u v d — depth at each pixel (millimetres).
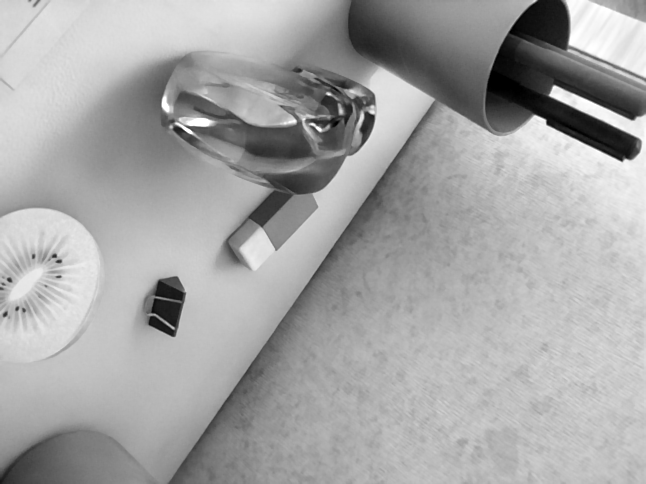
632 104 310
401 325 448
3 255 280
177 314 375
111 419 397
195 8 313
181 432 447
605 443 382
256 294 436
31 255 281
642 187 416
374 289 463
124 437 412
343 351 458
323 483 437
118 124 313
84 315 279
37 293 279
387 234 471
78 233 283
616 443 380
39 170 296
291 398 462
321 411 451
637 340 392
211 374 441
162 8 302
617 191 421
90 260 282
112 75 300
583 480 381
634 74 437
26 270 280
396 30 360
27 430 357
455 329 434
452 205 459
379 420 435
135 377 395
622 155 327
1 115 273
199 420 454
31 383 345
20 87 274
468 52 334
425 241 459
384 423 434
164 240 364
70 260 282
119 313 365
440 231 457
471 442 410
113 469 353
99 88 299
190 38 319
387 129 451
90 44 286
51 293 279
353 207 464
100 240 336
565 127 342
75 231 283
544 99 348
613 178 424
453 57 340
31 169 293
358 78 410
